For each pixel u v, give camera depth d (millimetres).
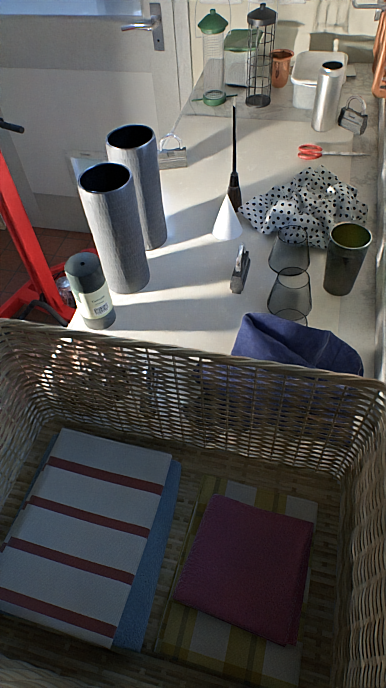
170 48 1710
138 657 586
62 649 596
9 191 1629
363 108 1252
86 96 1940
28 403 753
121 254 894
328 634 585
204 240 1073
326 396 568
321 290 951
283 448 746
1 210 1686
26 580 593
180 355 581
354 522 586
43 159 2249
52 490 668
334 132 1321
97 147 2120
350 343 867
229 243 1060
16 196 1664
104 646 539
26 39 1817
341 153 1244
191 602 584
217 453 747
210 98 1460
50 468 688
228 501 662
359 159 1234
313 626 592
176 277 1004
